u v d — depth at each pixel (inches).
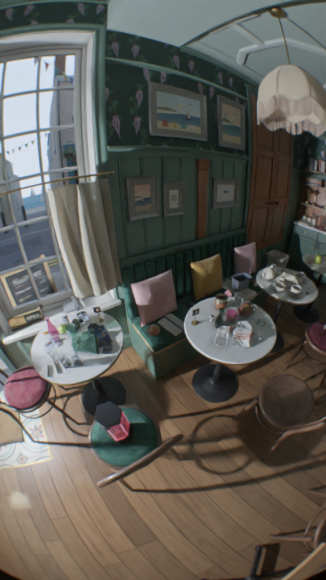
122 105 39.99
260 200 85.39
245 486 27.25
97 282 51.39
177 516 21.92
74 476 30.26
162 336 57.44
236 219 82.34
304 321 80.08
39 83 30.41
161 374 62.16
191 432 44.62
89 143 43.95
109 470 33.70
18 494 19.29
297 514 13.97
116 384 59.28
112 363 36.97
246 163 71.85
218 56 42.39
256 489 25.60
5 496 16.61
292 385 38.20
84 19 20.16
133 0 14.48
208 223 73.79
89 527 16.73
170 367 63.25
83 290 51.87
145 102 42.46
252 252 82.49
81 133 43.75
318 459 27.06
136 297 58.01
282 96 23.34
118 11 18.20
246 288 77.79
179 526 19.10
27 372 42.22
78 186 37.77
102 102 36.49
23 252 48.26
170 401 54.46
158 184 55.99
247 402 51.20
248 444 38.59
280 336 73.84
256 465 32.18
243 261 80.63
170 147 50.95
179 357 63.50
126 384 60.41
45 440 38.42
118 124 42.09
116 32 26.74
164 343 55.02
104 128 40.08
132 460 26.07
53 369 34.24
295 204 113.59
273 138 74.44
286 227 116.27
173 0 14.98
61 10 14.93
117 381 60.62
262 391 38.52
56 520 16.07
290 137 82.38
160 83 41.34
